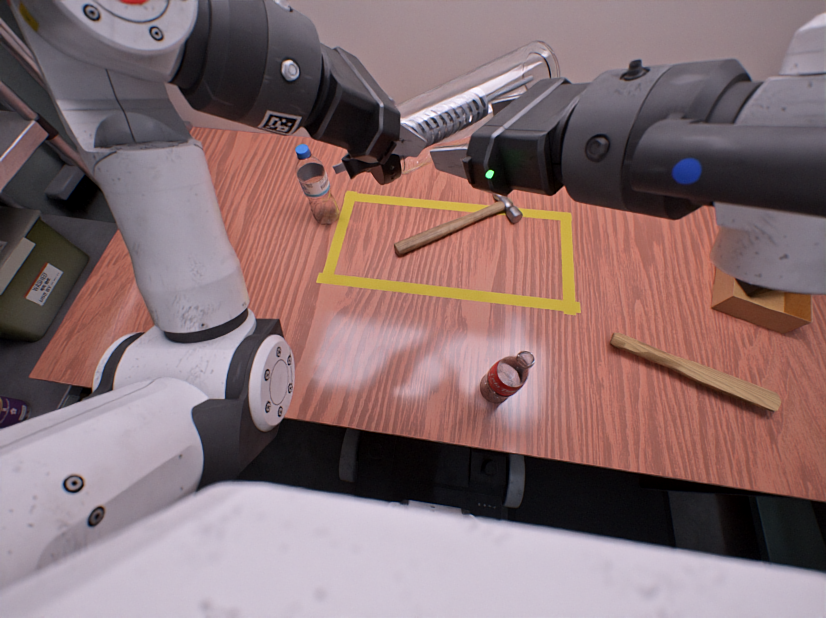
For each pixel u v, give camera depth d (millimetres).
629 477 1266
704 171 164
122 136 249
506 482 1124
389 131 311
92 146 225
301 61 251
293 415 679
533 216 870
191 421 231
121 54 184
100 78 238
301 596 57
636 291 779
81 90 233
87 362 730
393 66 789
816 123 157
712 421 662
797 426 656
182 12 183
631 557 71
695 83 188
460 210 881
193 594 56
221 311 278
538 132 254
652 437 652
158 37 179
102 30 165
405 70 793
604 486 1255
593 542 74
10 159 698
